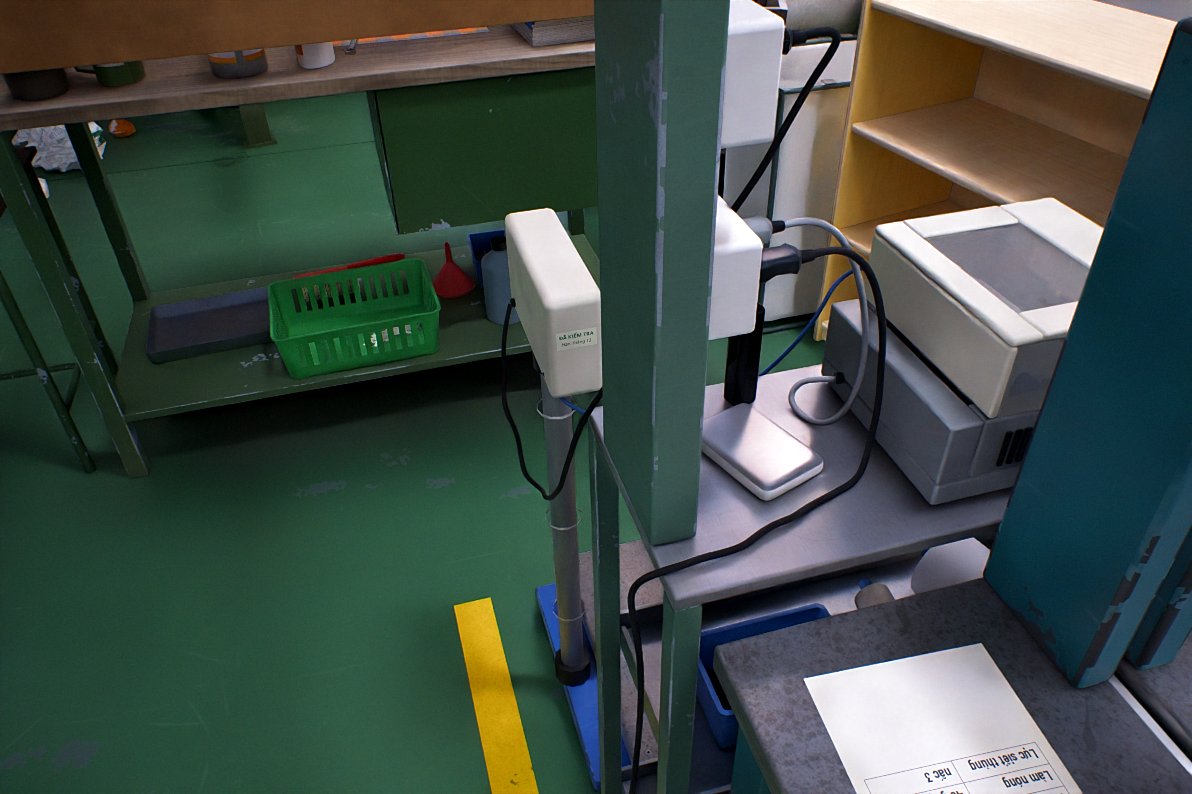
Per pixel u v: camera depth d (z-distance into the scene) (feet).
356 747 4.839
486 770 4.717
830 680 2.241
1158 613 2.134
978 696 2.196
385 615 5.548
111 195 7.038
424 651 5.328
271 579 5.801
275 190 10.624
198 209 10.252
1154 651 2.188
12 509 6.372
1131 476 1.895
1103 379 1.921
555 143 6.066
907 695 2.202
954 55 6.593
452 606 5.593
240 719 4.990
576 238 8.281
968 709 2.168
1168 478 1.803
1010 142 6.167
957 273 2.422
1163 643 2.172
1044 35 5.262
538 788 4.632
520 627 5.453
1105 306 1.878
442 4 5.339
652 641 3.509
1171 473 1.793
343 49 5.845
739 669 2.274
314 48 5.460
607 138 2.057
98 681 5.208
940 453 2.363
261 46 5.201
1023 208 2.725
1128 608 2.019
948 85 6.728
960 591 2.459
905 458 2.536
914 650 2.308
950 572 3.402
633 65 1.777
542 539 6.032
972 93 6.884
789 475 2.521
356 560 5.916
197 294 7.613
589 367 3.286
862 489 2.550
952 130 6.363
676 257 1.873
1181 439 1.755
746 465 2.554
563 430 3.845
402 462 6.687
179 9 4.979
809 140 7.006
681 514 2.340
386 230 9.730
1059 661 2.231
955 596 2.445
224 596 5.696
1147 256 1.753
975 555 3.412
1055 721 2.139
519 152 6.033
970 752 2.079
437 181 5.992
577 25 5.816
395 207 6.017
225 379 6.617
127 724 4.980
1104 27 5.366
